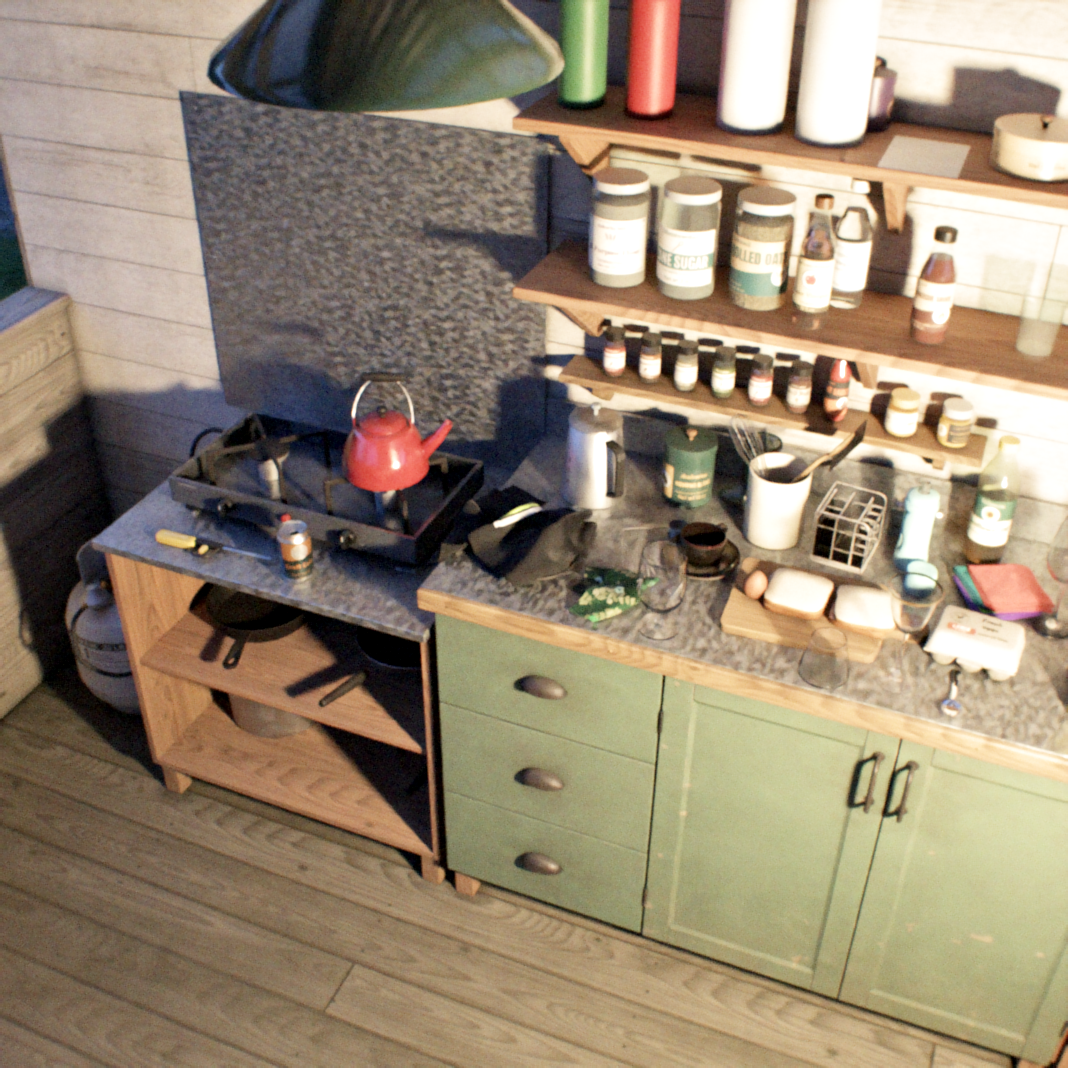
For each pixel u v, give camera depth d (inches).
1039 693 84.10
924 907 91.53
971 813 85.22
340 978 106.72
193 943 109.45
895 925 93.65
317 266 112.24
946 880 89.31
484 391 112.34
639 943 109.94
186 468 109.23
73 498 135.41
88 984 105.90
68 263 124.35
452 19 43.47
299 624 117.71
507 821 104.46
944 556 97.01
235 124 107.68
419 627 97.03
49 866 116.23
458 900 113.67
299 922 111.47
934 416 97.47
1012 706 83.04
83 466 135.76
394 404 117.11
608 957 108.70
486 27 44.15
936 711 82.65
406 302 110.56
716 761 91.91
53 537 133.79
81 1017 103.11
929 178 77.66
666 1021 103.47
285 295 115.36
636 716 92.40
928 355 85.09
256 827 120.57
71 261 124.05
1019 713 82.49
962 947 92.17
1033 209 86.31
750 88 81.94
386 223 107.07
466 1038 102.09
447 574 94.72
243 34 44.97
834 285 90.23
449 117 100.03
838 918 95.35
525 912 112.63
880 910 93.18
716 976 107.11
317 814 115.87
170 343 124.65
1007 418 95.05
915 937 93.51
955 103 84.67
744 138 83.09
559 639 90.04
